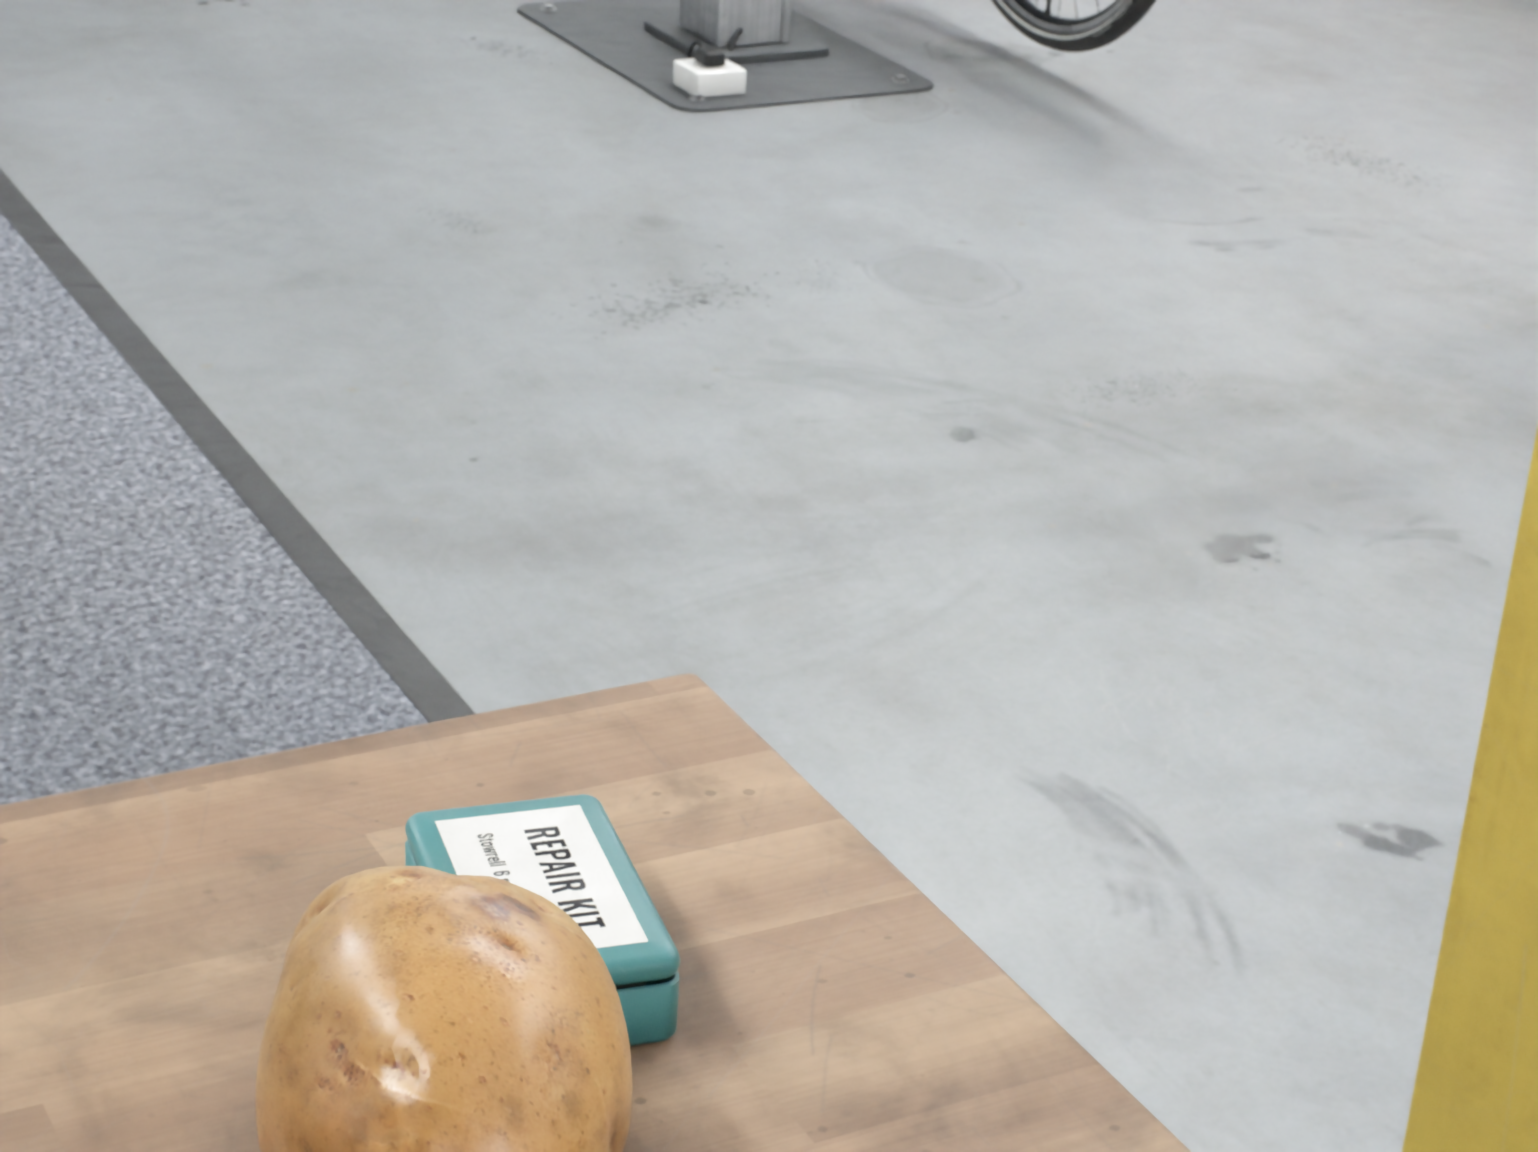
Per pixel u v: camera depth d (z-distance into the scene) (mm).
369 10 4686
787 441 3100
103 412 3066
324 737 2438
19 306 3345
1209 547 2905
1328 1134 1998
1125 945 2208
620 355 3309
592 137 4100
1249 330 3508
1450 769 2500
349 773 785
